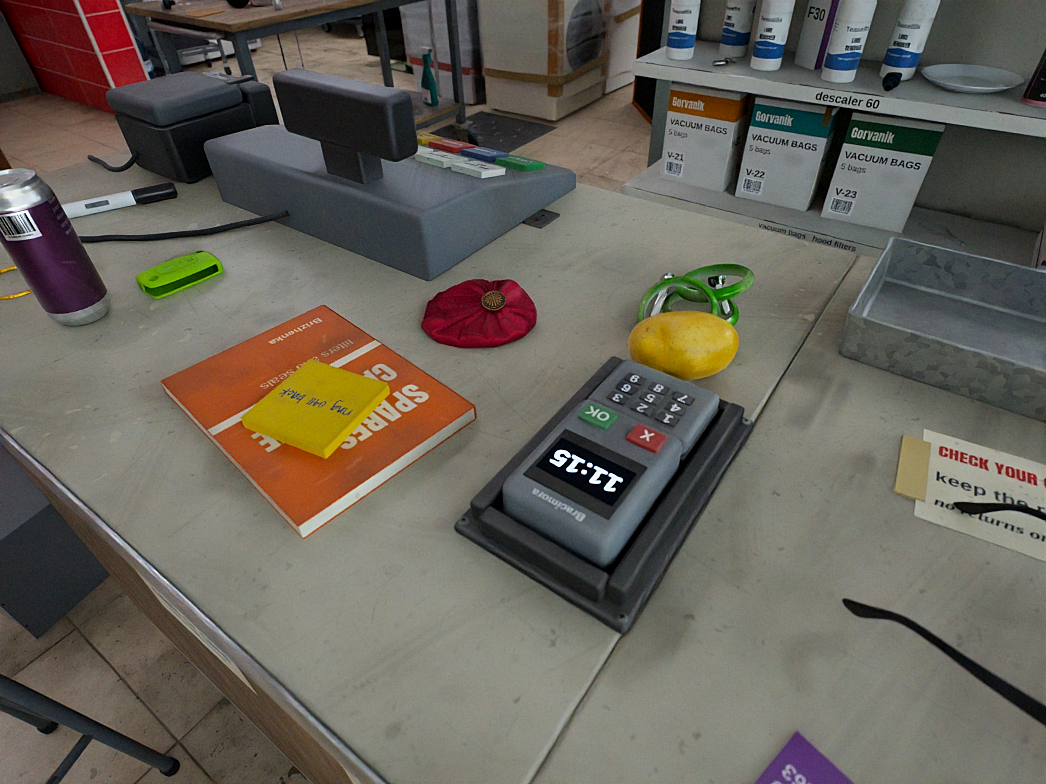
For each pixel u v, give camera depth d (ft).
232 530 1.310
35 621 4.374
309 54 17.670
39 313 1.962
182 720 3.988
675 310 1.908
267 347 1.725
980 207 5.344
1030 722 0.996
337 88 1.918
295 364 1.664
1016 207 5.198
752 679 1.054
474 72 13.213
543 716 1.014
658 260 2.144
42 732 3.911
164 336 1.854
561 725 1.006
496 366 1.714
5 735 3.945
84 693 4.131
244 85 2.811
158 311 1.958
